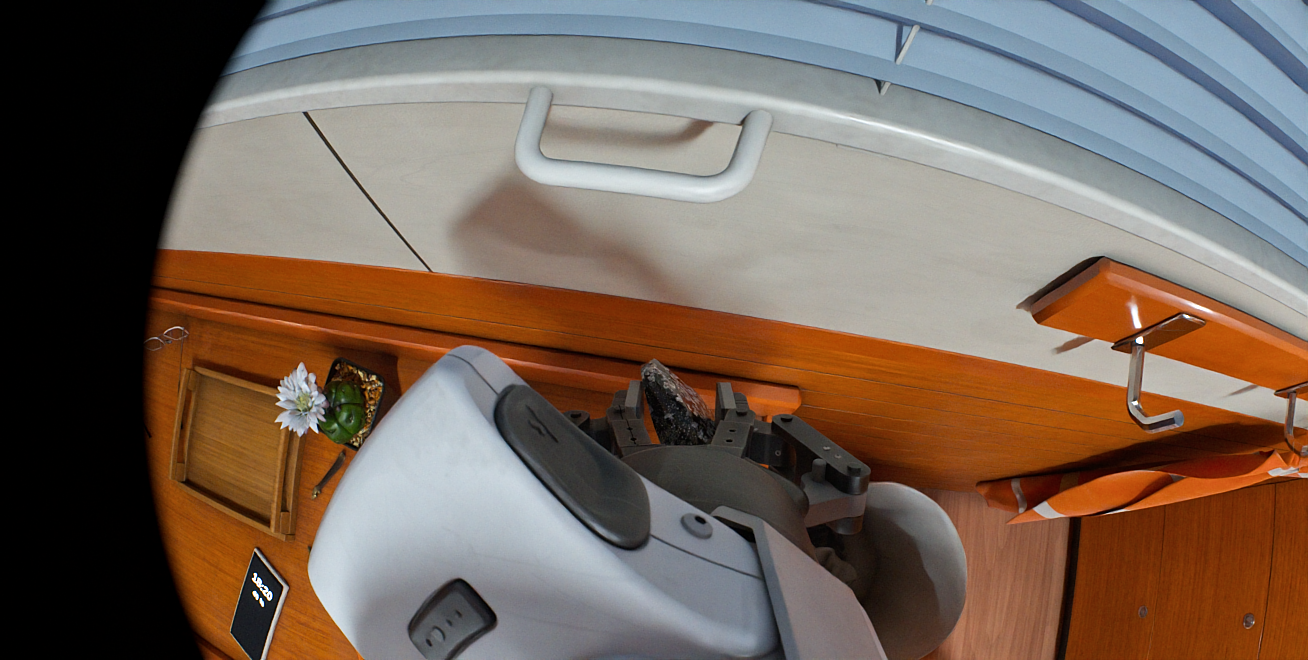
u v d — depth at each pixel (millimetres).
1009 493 1073
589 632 77
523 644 77
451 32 113
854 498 210
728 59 138
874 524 1291
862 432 753
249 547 449
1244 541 810
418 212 266
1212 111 118
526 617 77
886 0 108
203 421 455
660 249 300
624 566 78
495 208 262
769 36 126
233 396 476
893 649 946
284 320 458
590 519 79
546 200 254
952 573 958
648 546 87
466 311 433
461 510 75
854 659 91
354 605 79
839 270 303
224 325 492
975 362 418
